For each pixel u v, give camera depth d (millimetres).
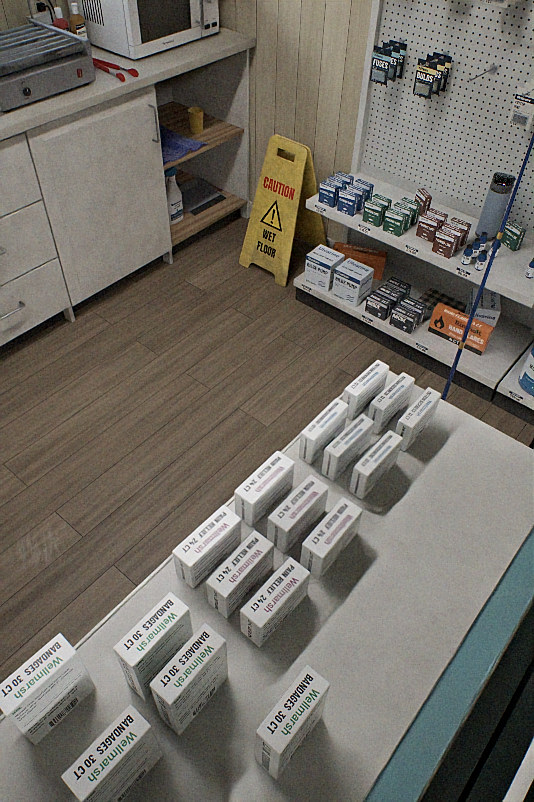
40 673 562
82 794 498
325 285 2694
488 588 737
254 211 2886
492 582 742
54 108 2126
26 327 2513
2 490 2112
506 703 461
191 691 578
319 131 2765
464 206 2470
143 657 577
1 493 2104
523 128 2035
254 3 2617
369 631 697
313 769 602
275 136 2675
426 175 2503
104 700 640
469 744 441
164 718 617
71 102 2164
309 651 680
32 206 2259
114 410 2376
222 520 729
